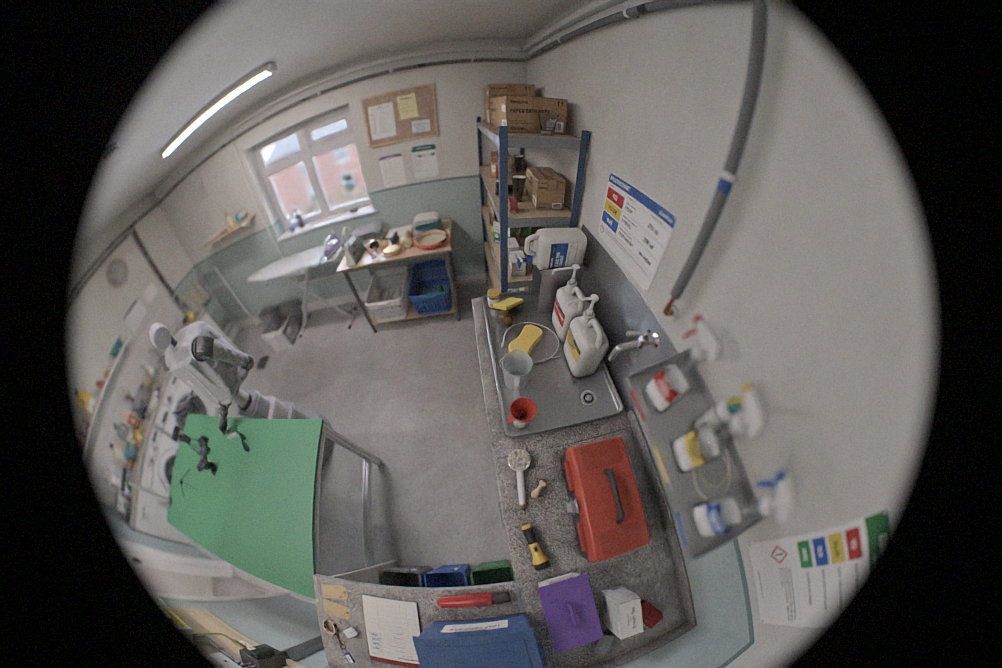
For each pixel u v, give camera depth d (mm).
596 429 953
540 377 1113
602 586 551
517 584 582
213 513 557
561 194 1179
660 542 624
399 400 1995
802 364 261
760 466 339
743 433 409
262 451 878
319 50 594
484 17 687
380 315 2316
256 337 2449
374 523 1339
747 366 409
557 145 897
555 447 915
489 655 315
